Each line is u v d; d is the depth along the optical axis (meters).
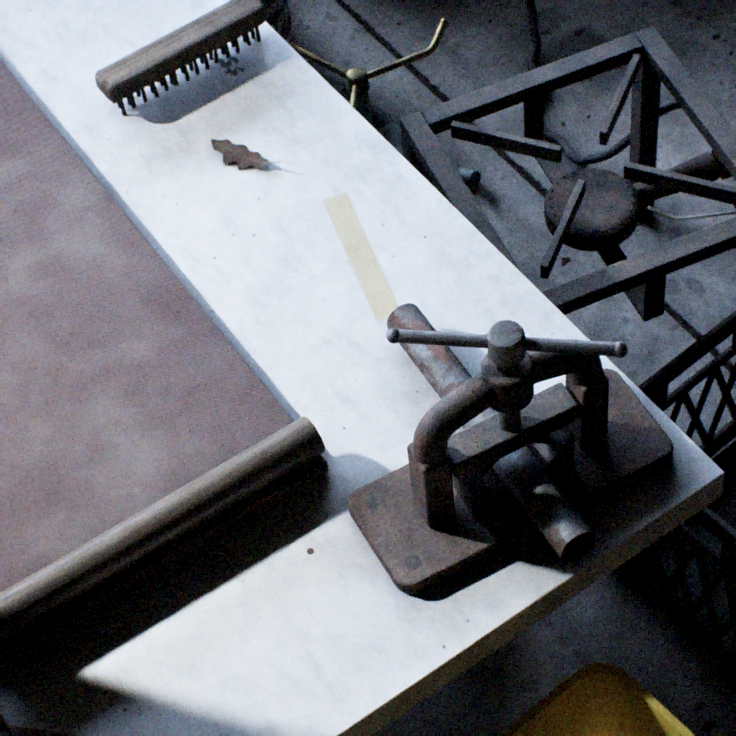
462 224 1.855
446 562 1.616
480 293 1.804
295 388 1.753
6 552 1.651
